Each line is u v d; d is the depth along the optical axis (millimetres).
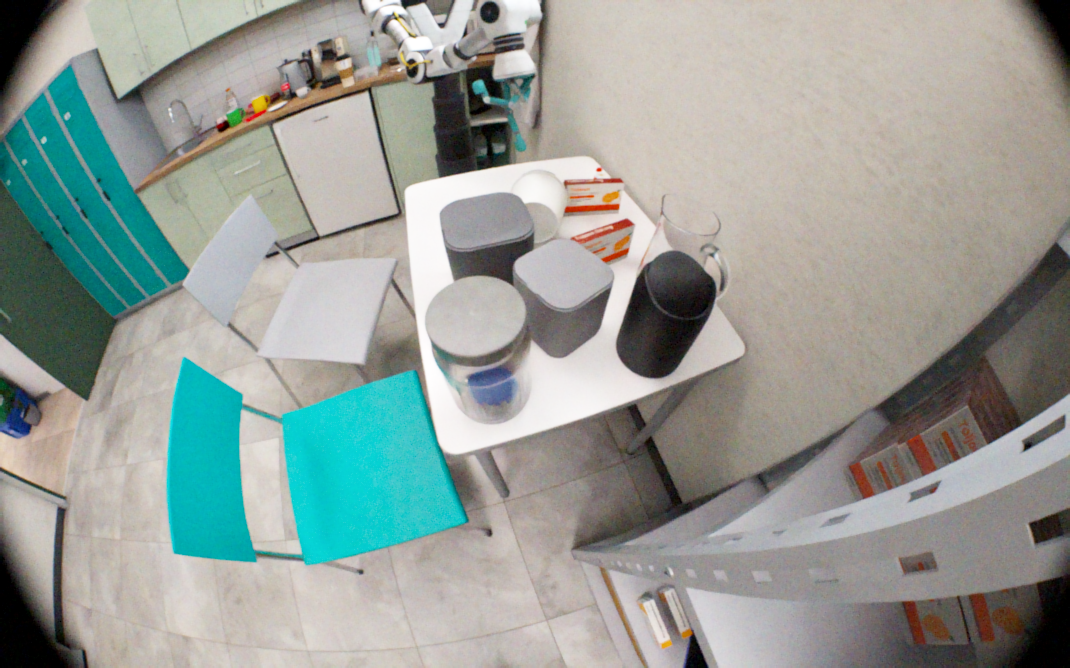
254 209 877
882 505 81
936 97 154
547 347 564
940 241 215
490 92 2046
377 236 1907
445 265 713
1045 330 92
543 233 685
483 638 792
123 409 1057
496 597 886
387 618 799
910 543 53
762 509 272
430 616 825
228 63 1115
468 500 1088
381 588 864
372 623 778
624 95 769
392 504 675
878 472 232
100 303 1238
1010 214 116
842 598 77
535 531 1032
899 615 156
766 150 446
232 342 1421
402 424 800
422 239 764
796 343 499
